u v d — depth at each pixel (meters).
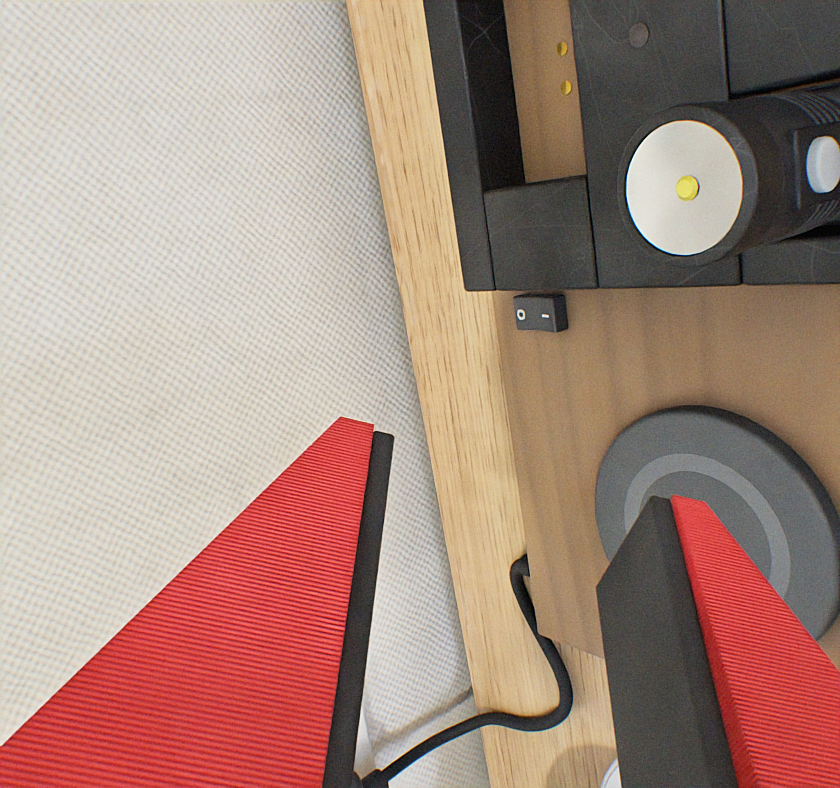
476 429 0.381
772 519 0.254
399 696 0.435
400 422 0.428
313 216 0.389
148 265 0.339
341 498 0.064
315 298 0.391
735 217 0.164
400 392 0.427
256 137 0.368
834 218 0.200
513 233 0.279
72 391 0.322
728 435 0.258
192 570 0.056
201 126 0.351
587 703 0.375
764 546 0.259
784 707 0.059
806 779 0.055
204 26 0.350
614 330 0.288
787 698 0.060
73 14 0.316
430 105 0.347
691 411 0.267
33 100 0.309
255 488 0.375
